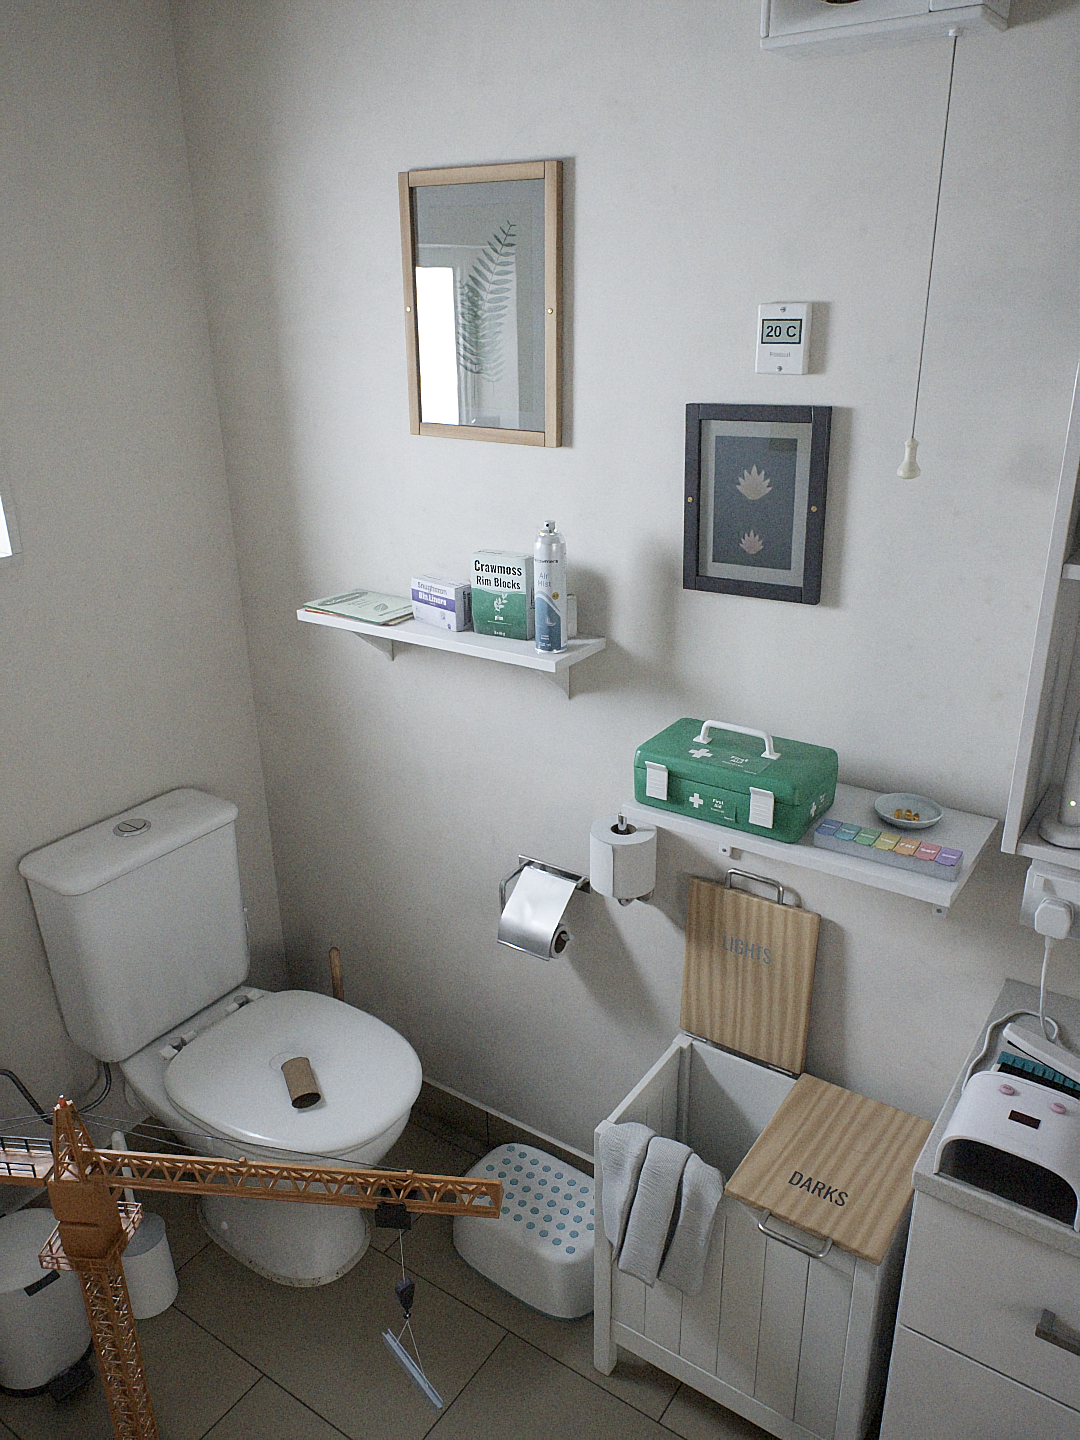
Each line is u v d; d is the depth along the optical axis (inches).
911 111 50.37
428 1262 81.73
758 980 69.69
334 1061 76.94
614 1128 65.22
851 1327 59.03
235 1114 72.32
